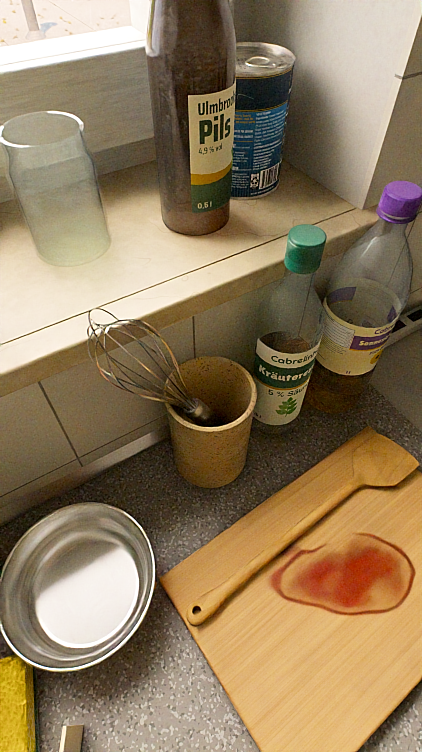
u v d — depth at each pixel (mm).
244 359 513
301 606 401
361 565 423
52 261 387
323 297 513
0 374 308
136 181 474
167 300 355
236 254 395
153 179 477
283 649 380
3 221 426
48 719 363
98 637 393
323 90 416
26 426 391
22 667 356
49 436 418
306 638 386
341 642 384
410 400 577
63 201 449
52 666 345
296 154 484
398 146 400
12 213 435
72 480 484
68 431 428
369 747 352
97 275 375
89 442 461
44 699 372
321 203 446
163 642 398
